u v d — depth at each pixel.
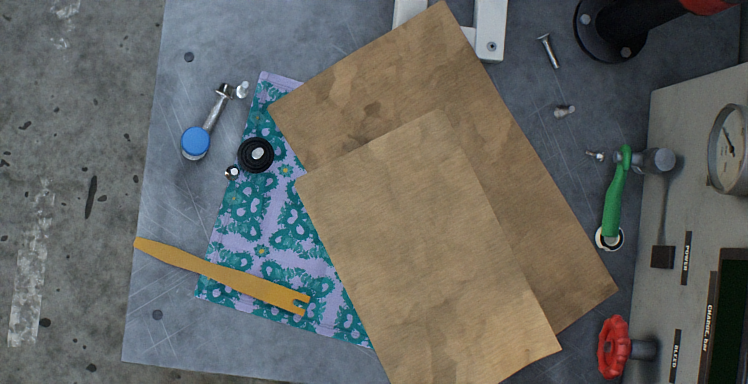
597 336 1.121
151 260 1.130
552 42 1.145
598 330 1.122
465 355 1.114
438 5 1.113
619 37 1.100
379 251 1.125
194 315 1.126
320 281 1.126
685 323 0.985
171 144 1.139
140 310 1.127
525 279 1.120
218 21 1.148
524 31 1.146
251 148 1.120
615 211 1.053
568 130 1.138
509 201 1.131
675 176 1.051
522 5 1.148
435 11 1.114
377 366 1.121
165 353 1.123
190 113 1.141
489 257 1.126
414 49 1.123
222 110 1.128
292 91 1.140
